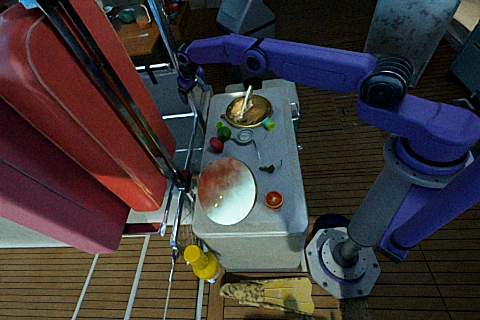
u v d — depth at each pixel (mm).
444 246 1260
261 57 555
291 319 1170
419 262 1235
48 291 2221
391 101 457
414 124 454
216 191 878
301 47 518
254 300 1223
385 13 1709
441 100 1865
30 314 2122
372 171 1594
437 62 2138
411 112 463
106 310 1807
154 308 1535
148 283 1635
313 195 1559
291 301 1215
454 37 2315
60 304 2131
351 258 1132
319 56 489
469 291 1130
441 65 2106
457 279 1166
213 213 878
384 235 448
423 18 1615
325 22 2907
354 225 848
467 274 1171
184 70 774
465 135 416
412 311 1121
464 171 251
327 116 1962
